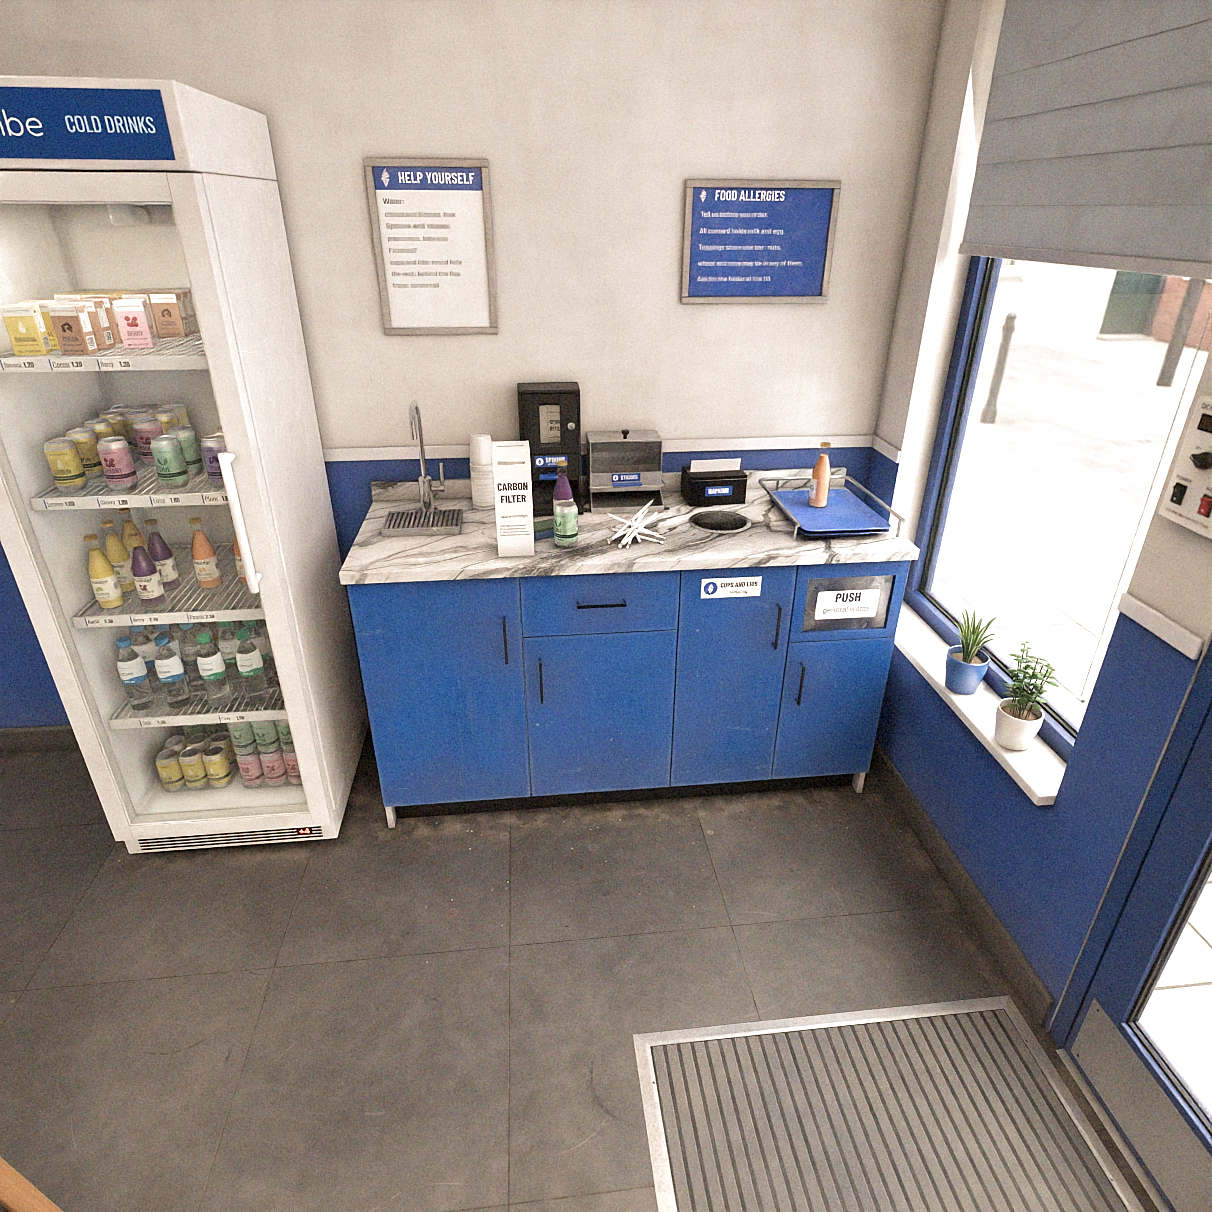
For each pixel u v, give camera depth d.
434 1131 1.634
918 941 2.065
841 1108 1.676
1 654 2.595
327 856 2.325
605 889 2.217
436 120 2.051
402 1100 1.690
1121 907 1.589
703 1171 1.565
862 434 2.584
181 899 2.178
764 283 2.326
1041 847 1.826
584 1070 1.751
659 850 2.353
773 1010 1.885
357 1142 1.614
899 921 2.122
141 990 1.924
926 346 2.271
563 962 2.002
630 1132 1.634
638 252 2.252
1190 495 1.338
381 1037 1.819
